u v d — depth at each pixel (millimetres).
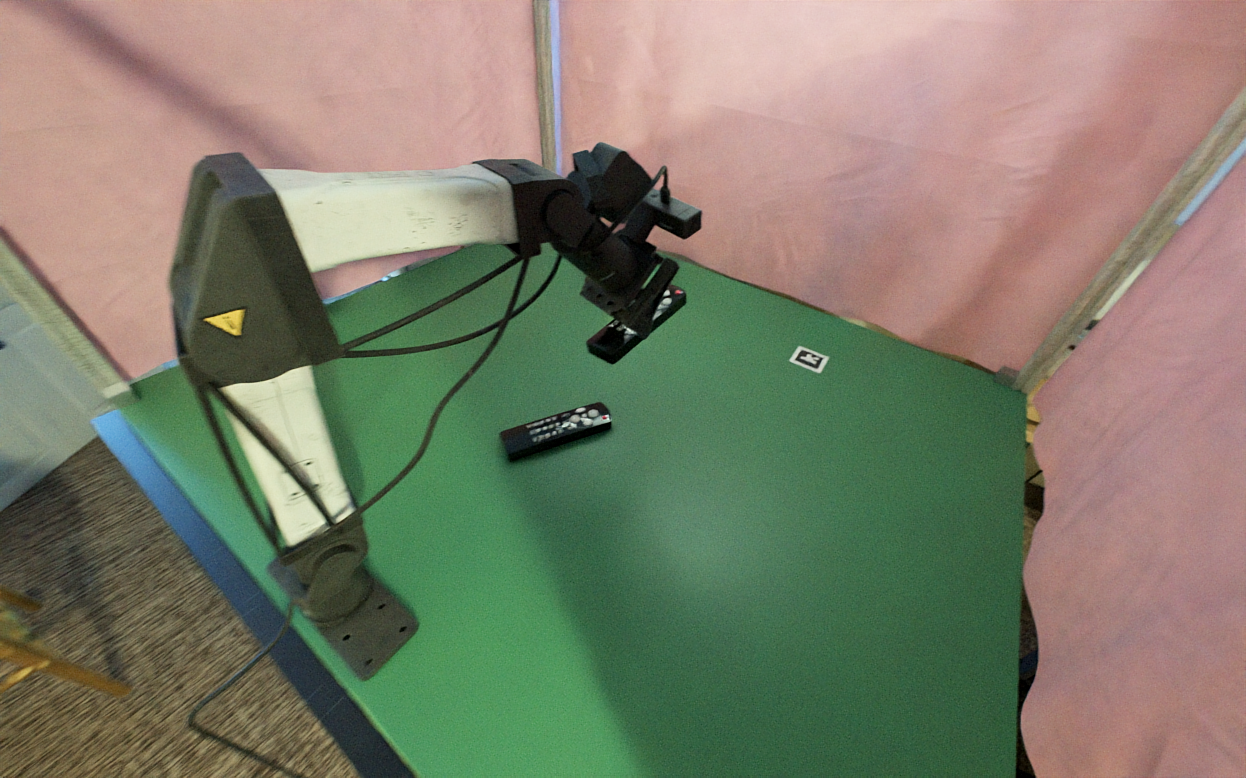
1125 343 676
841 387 890
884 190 913
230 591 540
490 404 793
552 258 1213
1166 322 610
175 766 1032
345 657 485
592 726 463
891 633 550
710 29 949
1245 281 520
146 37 652
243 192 263
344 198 311
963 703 499
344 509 440
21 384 1472
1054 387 845
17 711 1086
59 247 660
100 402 1694
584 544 610
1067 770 425
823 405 847
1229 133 618
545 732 457
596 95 1172
